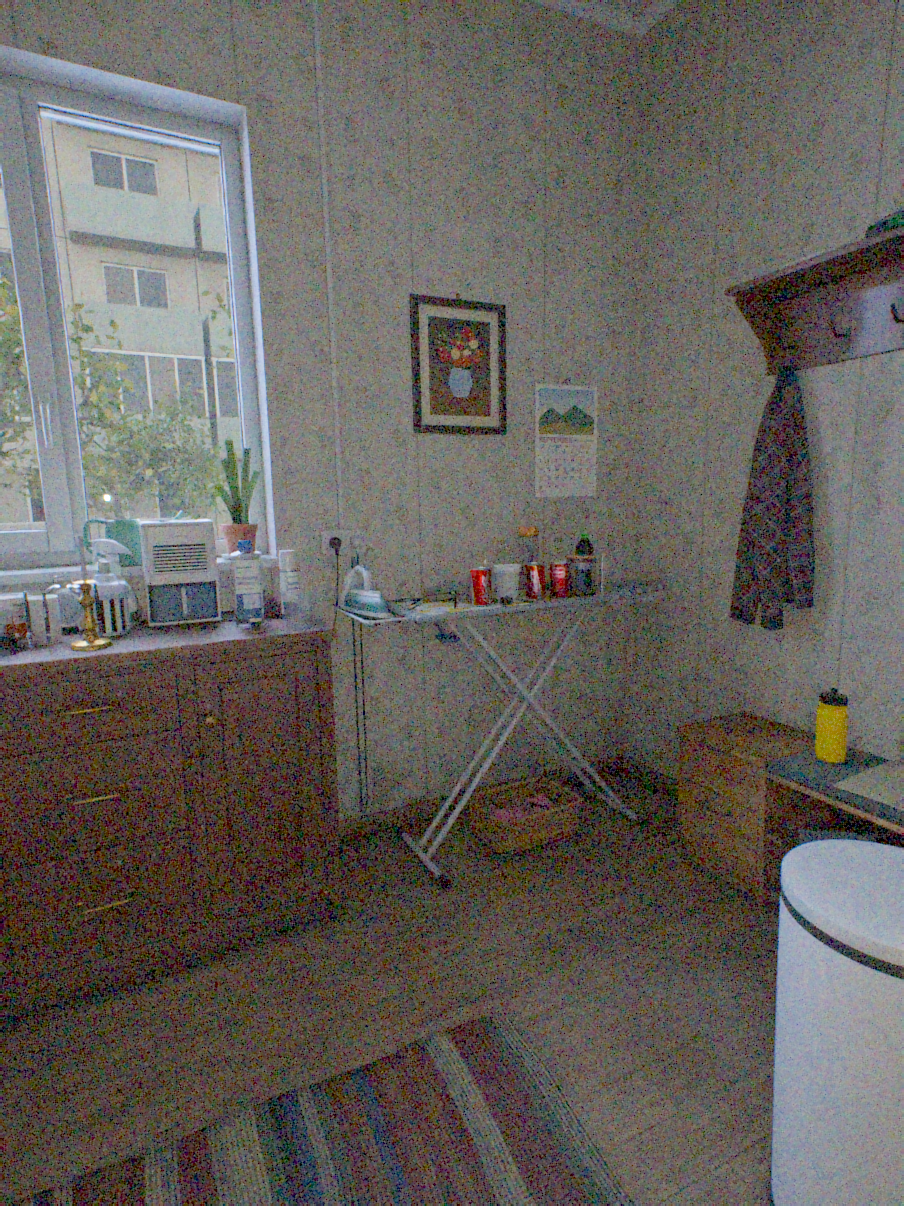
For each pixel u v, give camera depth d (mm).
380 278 2216
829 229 1954
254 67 1980
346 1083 1414
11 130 1833
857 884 1047
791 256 2061
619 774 2903
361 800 2306
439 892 2076
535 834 2361
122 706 1618
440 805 2558
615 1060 1466
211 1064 1482
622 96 2536
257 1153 1276
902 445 1824
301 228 2088
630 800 2660
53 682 1547
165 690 1656
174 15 1880
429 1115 1342
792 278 1891
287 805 1833
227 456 2091
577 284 2553
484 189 2339
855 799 1685
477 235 2348
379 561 2338
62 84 1882
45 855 1587
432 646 2472
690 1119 1333
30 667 1509
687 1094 1386
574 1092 1392
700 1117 1337
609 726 2904
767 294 2037
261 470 2241
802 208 2020
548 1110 1344
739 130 2189
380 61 2134
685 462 2489
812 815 1944
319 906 1961
